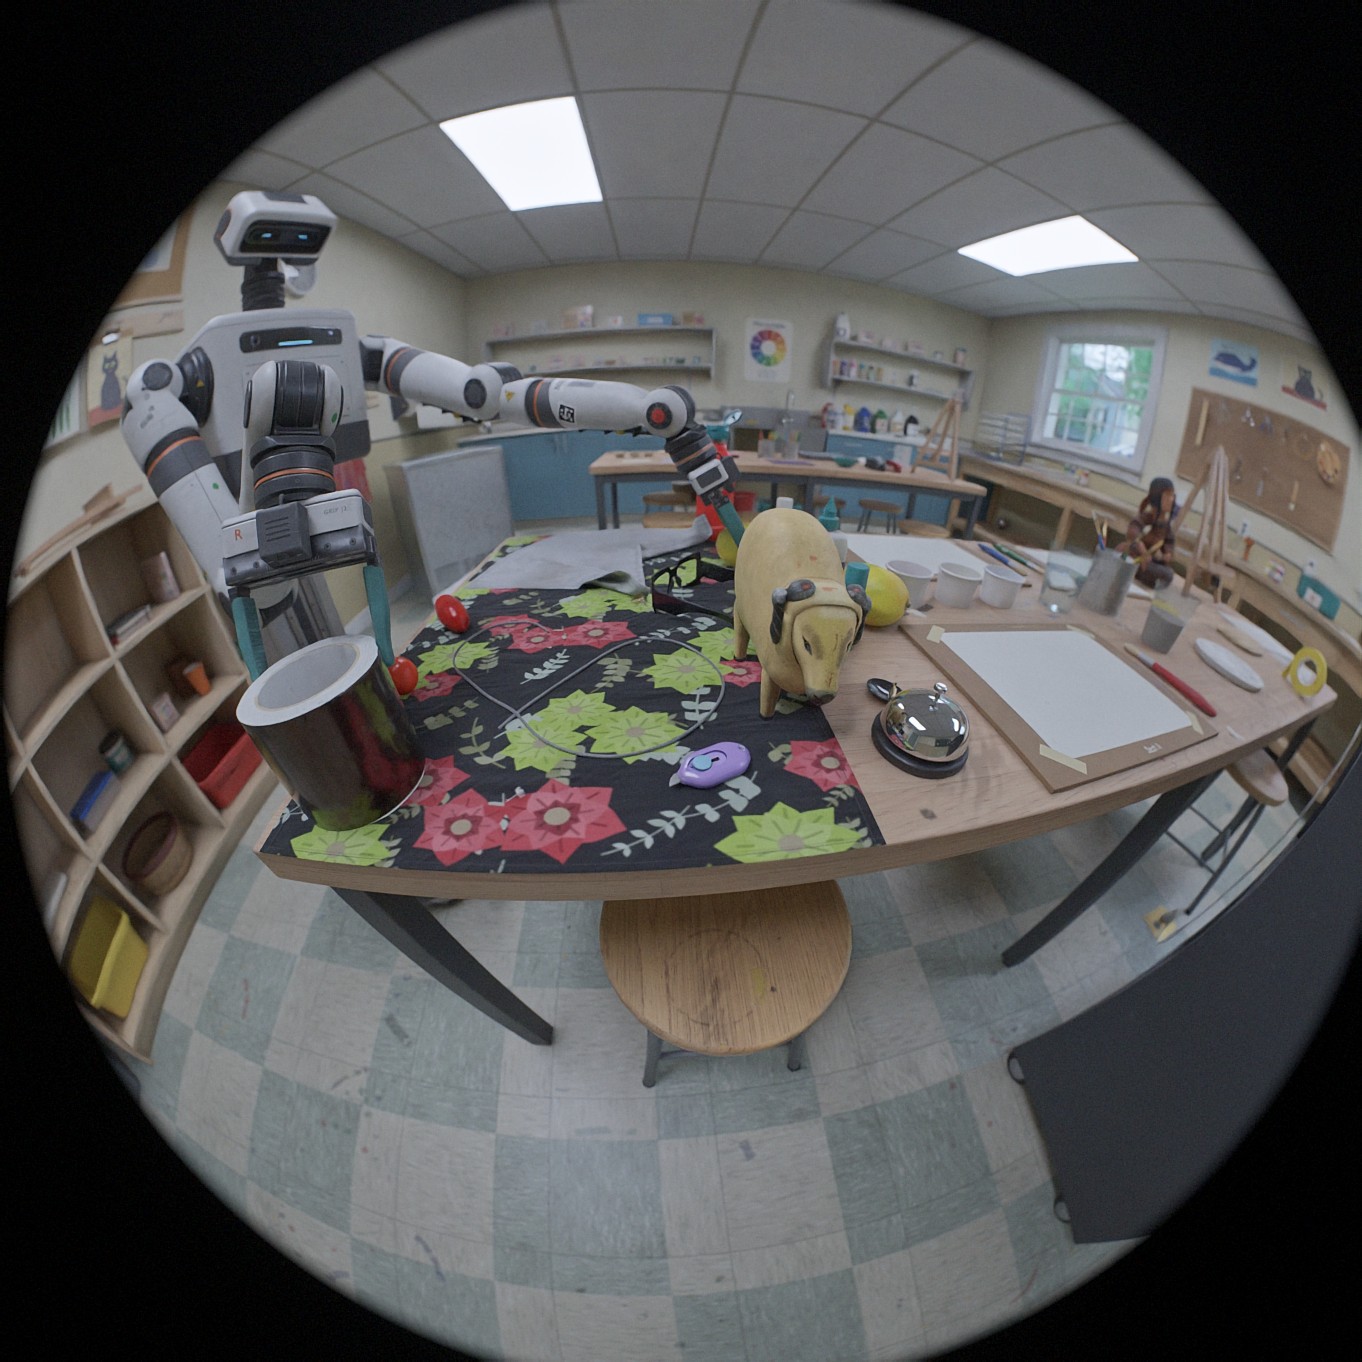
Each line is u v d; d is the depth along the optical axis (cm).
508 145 97.5
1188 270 78.4
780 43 44.4
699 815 27.4
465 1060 61.0
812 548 29.7
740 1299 28.1
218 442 31.5
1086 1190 24.5
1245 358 92.7
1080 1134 32.5
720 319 320.7
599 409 51.3
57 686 35.3
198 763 91.9
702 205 183.4
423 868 22.7
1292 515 98.4
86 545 42.6
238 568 19.4
